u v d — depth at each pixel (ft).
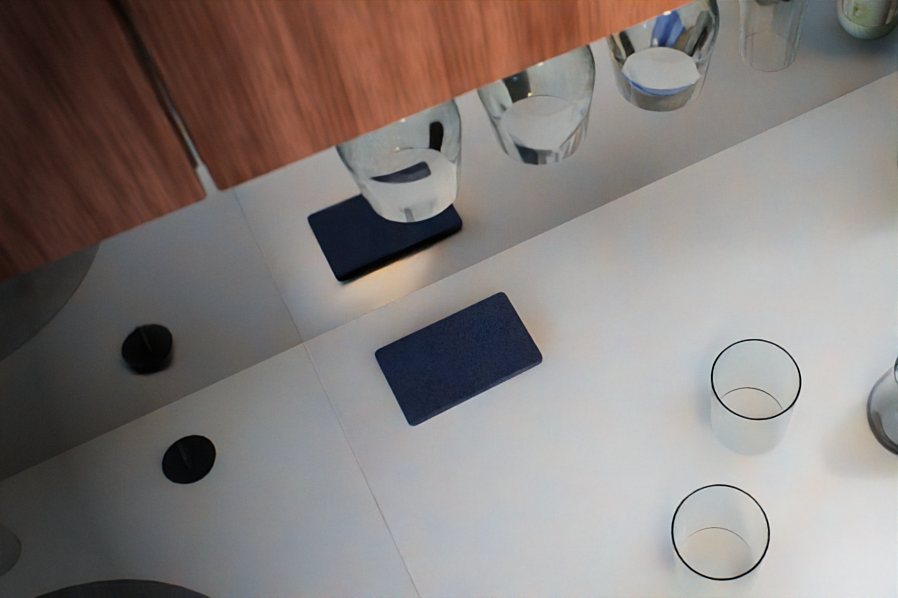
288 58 1.406
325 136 1.536
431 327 3.574
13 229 1.372
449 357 3.512
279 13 1.350
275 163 1.523
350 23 1.418
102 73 1.281
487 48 1.579
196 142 1.428
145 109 1.348
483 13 1.527
